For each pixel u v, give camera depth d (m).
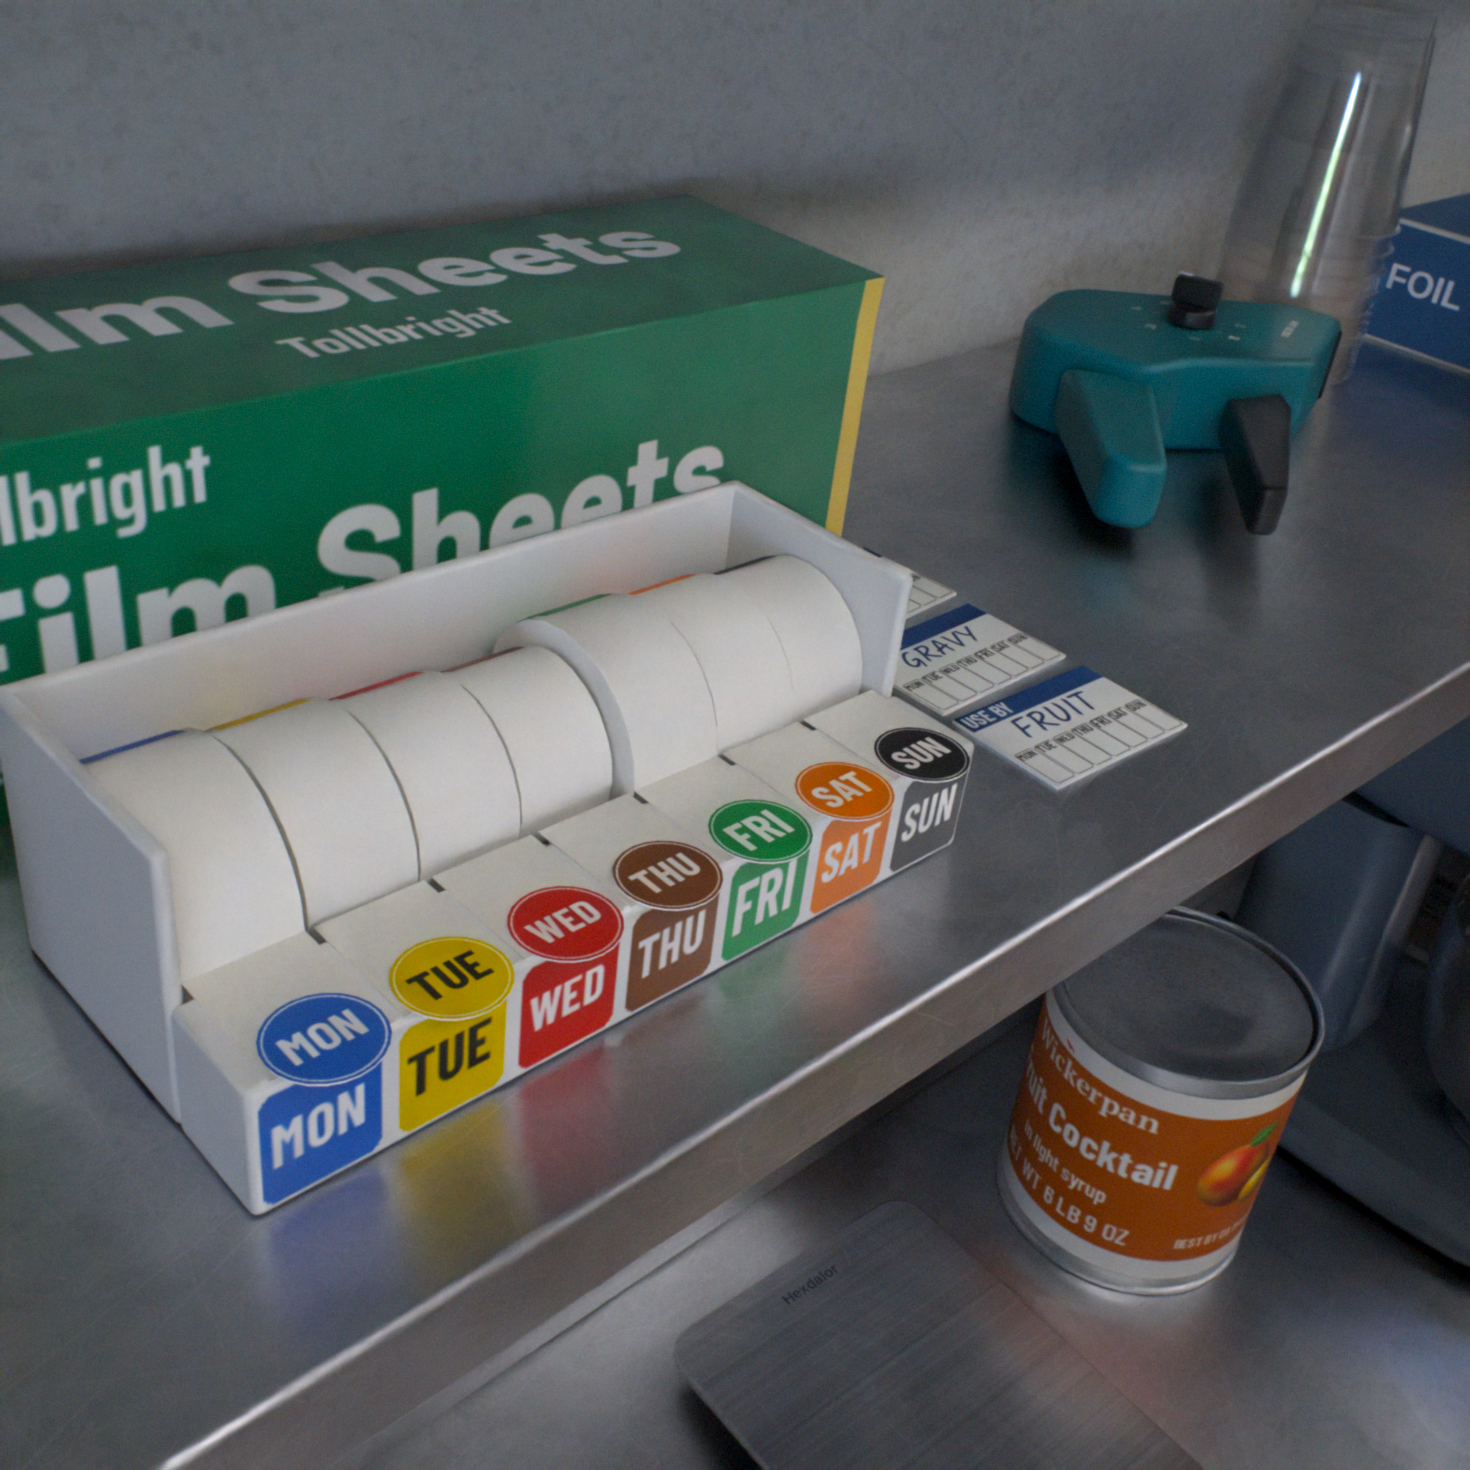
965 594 0.577
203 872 0.322
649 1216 0.349
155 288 0.455
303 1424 0.296
